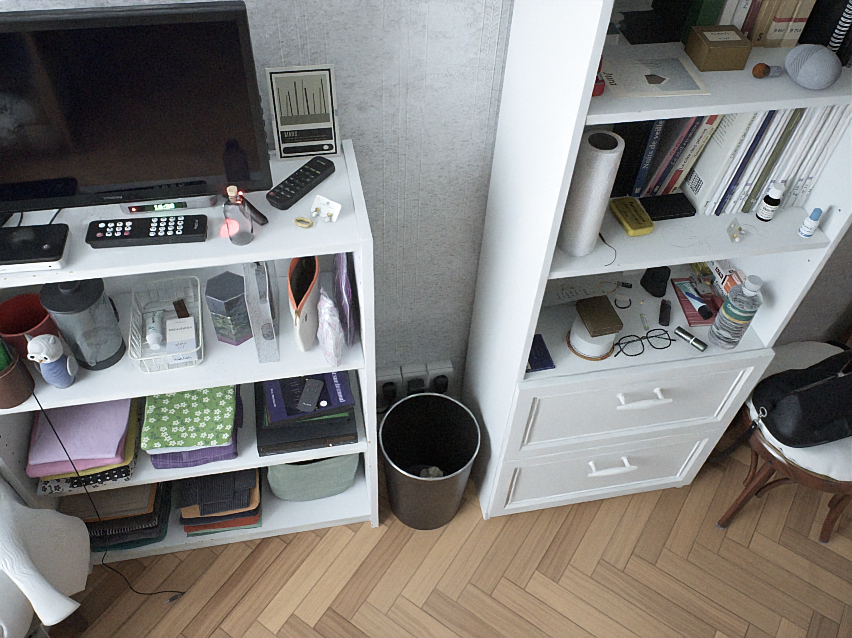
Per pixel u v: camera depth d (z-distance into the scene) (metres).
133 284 1.489
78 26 0.923
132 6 0.940
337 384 1.634
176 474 1.579
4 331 1.350
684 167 1.347
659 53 1.140
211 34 0.963
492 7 1.232
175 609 1.772
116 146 1.061
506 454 1.663
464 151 1.450
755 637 1.779
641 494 2.029
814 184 1.360
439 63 1.292
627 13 1.226
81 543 1.506
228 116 1.059
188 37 0.960
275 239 1.151
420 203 1.530
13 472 1.440
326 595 1.809
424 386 1.920
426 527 1.913
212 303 1.339
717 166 1.305
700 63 1.103
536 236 1.239
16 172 1.061
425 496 1.754
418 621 1.774
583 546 1.920
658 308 1.632
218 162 1.114
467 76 1.323
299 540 1.902
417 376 1.931
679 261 1.293
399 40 1.245
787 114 1.216
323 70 1.213
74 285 1.249
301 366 1.390
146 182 1.117
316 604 1.793
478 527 1.945
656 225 1.345
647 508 2.001
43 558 1.397
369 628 1.759
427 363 1.956
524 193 1.277
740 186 1.326
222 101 1.039
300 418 1.581
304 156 1.290
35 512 1.359
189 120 1.052
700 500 2.024
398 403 1.812
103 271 1.097
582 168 1.151
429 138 1.410
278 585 1.821
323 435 1.608
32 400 1.316
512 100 1.282
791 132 1.251
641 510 1.996
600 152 1.116
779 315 1.507
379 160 1.427
